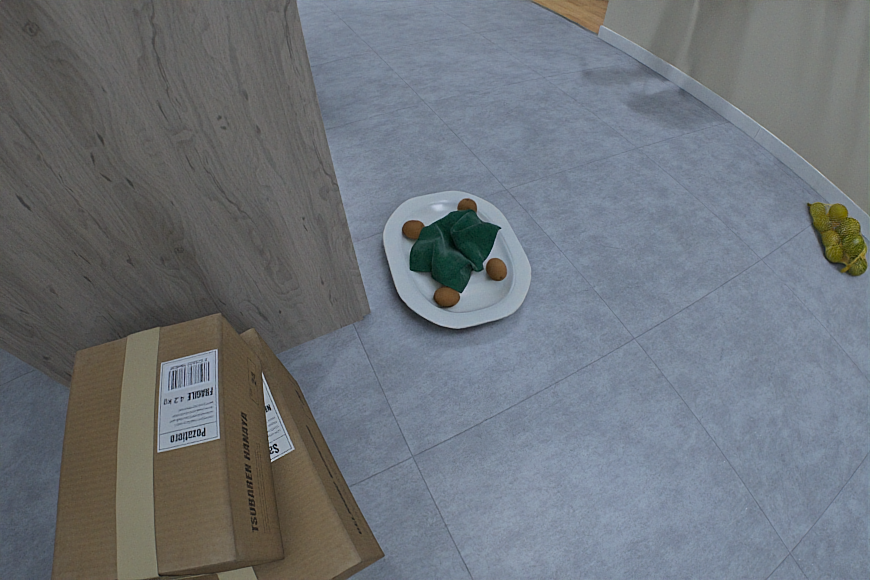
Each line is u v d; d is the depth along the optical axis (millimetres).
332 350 909
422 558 665
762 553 631
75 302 531
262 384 583
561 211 1176
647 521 691
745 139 1474
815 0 1010
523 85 1635
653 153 1368
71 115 355
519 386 860
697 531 672
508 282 983
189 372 438
